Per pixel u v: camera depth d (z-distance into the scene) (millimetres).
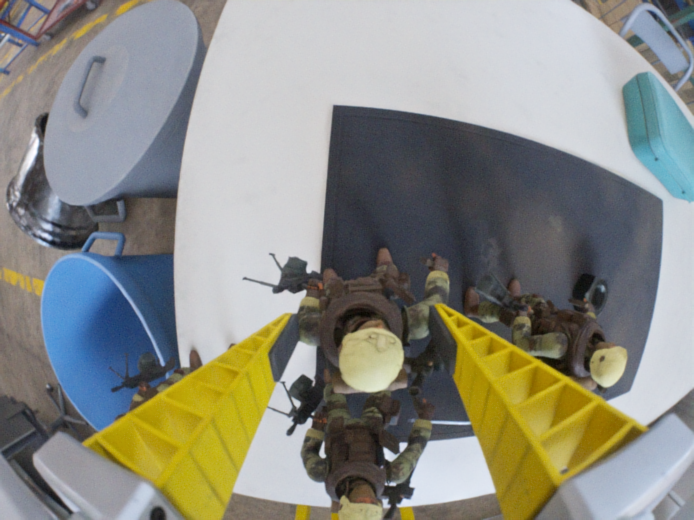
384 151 223
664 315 250
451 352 75
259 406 68
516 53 212
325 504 270
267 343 81
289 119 222
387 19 210
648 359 258
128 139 358
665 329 253
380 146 222
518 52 212
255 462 261
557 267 235
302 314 135
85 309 585
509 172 225
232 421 52
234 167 227
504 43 211
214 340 243
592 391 254
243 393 60
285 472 262
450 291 236
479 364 58
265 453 259
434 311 99
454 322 90
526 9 202
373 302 100
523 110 220
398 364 80
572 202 227
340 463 119
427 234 231
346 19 210
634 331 246
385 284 137
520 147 222
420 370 105
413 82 219
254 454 259
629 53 198
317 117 222
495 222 230
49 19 584
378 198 227
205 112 220
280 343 86
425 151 223
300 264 168
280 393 249
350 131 221
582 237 231
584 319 112
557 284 237
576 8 194
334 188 226
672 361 264
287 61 215
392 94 220
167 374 418
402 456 130
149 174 459
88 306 597
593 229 230
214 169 226
